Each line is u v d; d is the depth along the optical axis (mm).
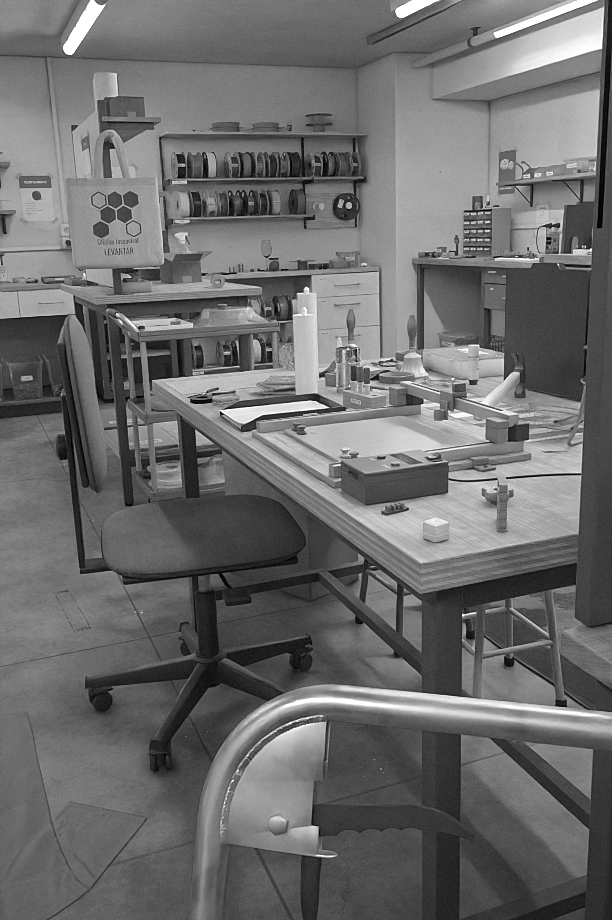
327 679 2265
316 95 6561
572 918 1465
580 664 924
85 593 2868
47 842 1684
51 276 5670
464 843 1650
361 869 1592
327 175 6670
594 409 898
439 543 1079
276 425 1656
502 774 1851
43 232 6067
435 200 6423
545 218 5975
